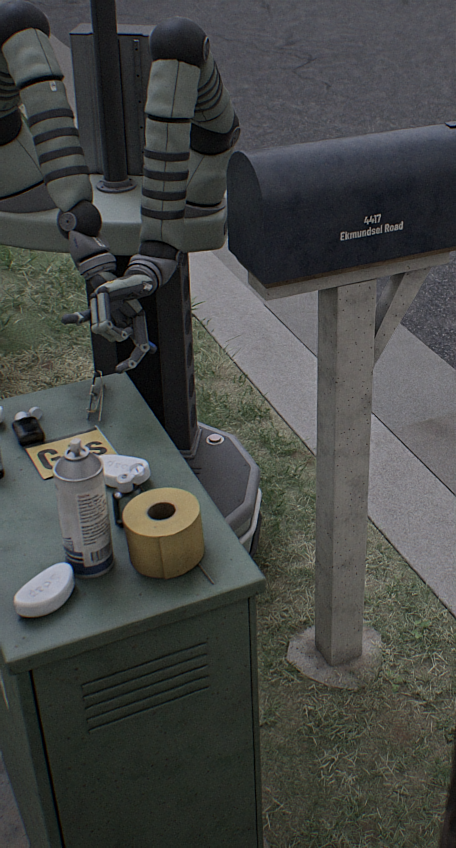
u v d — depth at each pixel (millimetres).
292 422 3465
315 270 1966
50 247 2253
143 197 1878
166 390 2755
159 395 2762
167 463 1723
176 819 1639
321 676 2516
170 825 1638
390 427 3485
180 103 1815
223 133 2199
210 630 1497
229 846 1735
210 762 1619
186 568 1489
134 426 1814
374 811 2196
